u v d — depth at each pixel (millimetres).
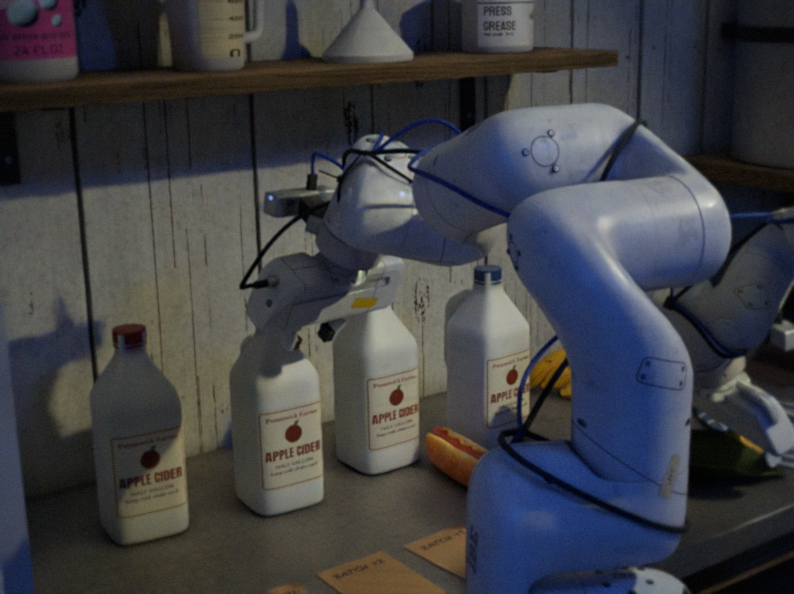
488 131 907
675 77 2035
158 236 1544
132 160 1502
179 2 1356
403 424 1562
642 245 822
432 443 1565
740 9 1949
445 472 1536
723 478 1527
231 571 1309
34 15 1233
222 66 1380
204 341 1614
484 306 1597
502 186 901
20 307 1459
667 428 802
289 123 1619
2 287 1441
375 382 1522
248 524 1423
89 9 1432
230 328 1633
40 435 1507
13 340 1462
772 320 1347
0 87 1208
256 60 1572
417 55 1617
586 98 1930
